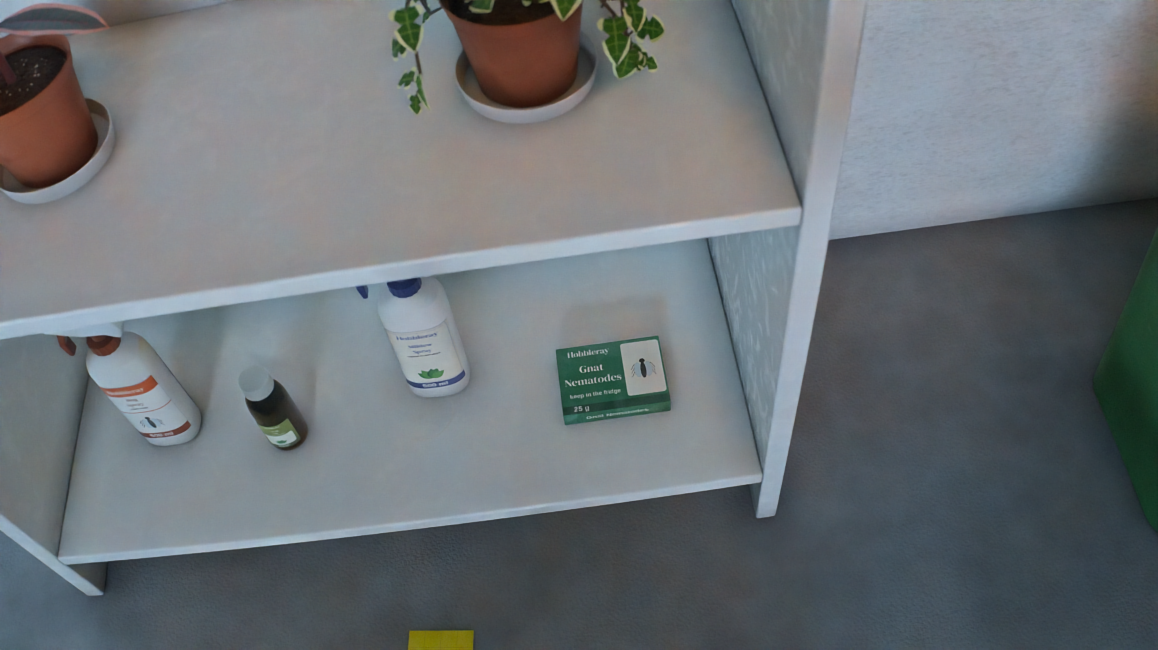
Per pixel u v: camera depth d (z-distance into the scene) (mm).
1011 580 1075
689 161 740
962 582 1080
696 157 742
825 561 1112
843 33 577
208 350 1210
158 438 1111
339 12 889
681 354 1152
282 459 1110
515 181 742
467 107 795
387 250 713
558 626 1094
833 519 1142
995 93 1182
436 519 1054
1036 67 1151
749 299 996
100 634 1120
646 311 1191
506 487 1069
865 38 1093
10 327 709
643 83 795
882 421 1211
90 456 1131
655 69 761
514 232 713
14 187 788
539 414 1120
